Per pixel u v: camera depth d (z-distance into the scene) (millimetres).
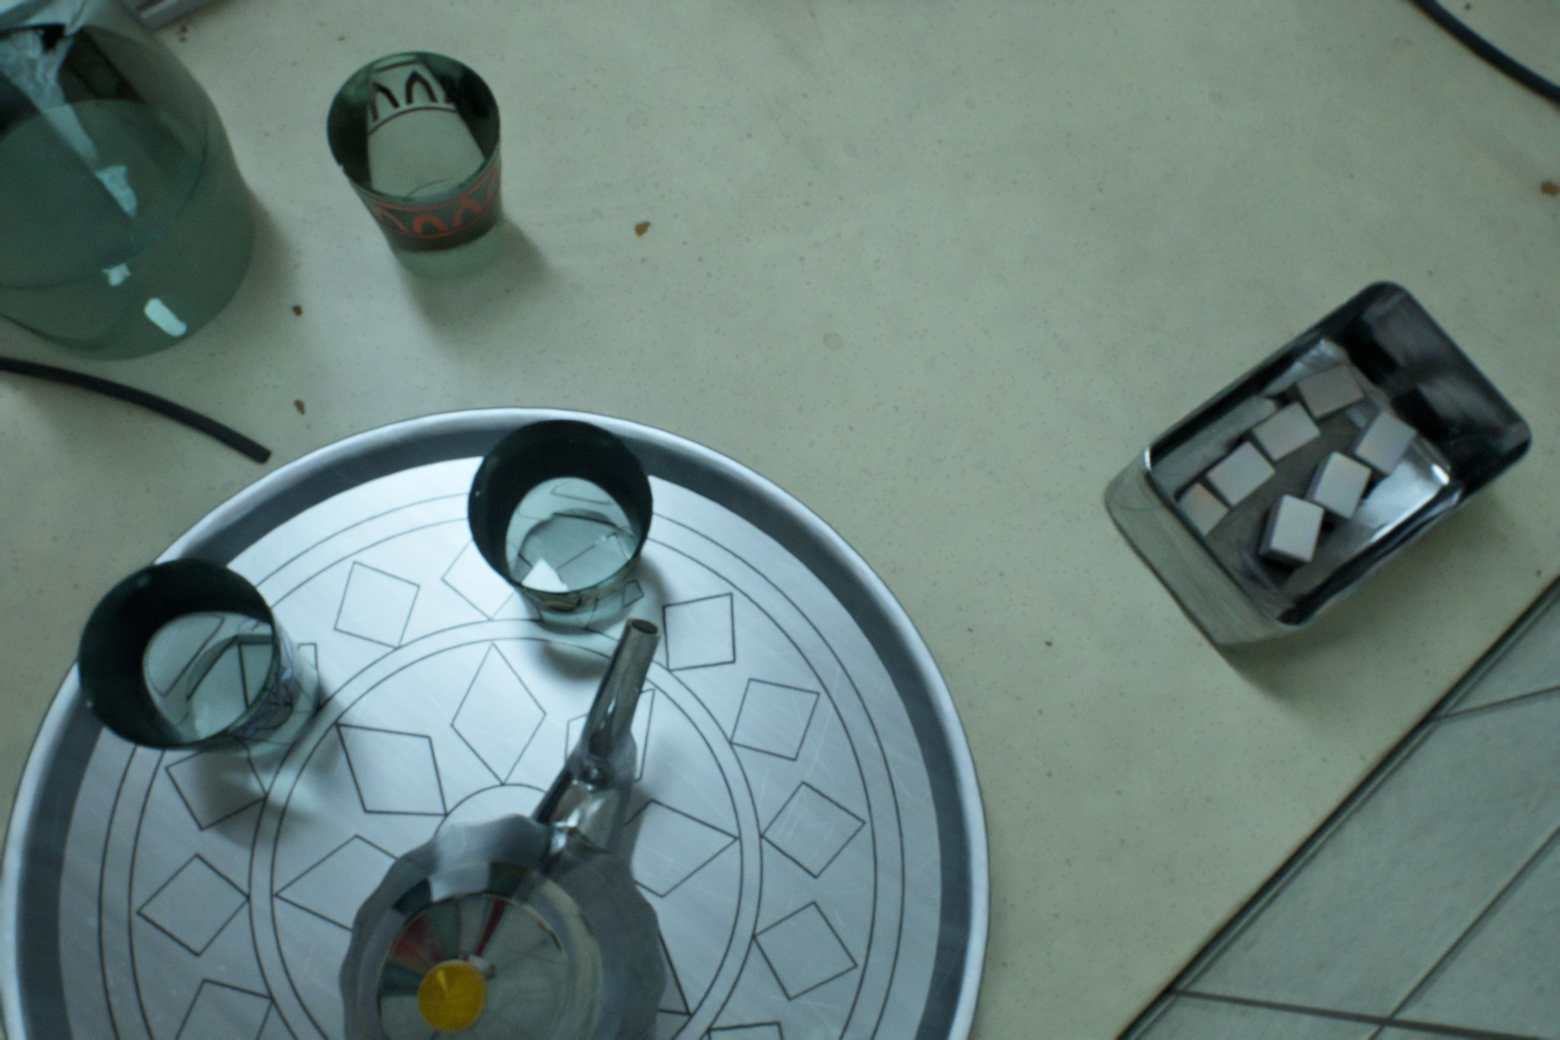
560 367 561
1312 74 621
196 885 494
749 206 586
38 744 490
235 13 598
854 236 585
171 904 492
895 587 544
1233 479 547
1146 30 623
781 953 499
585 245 577
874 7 618
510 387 557
